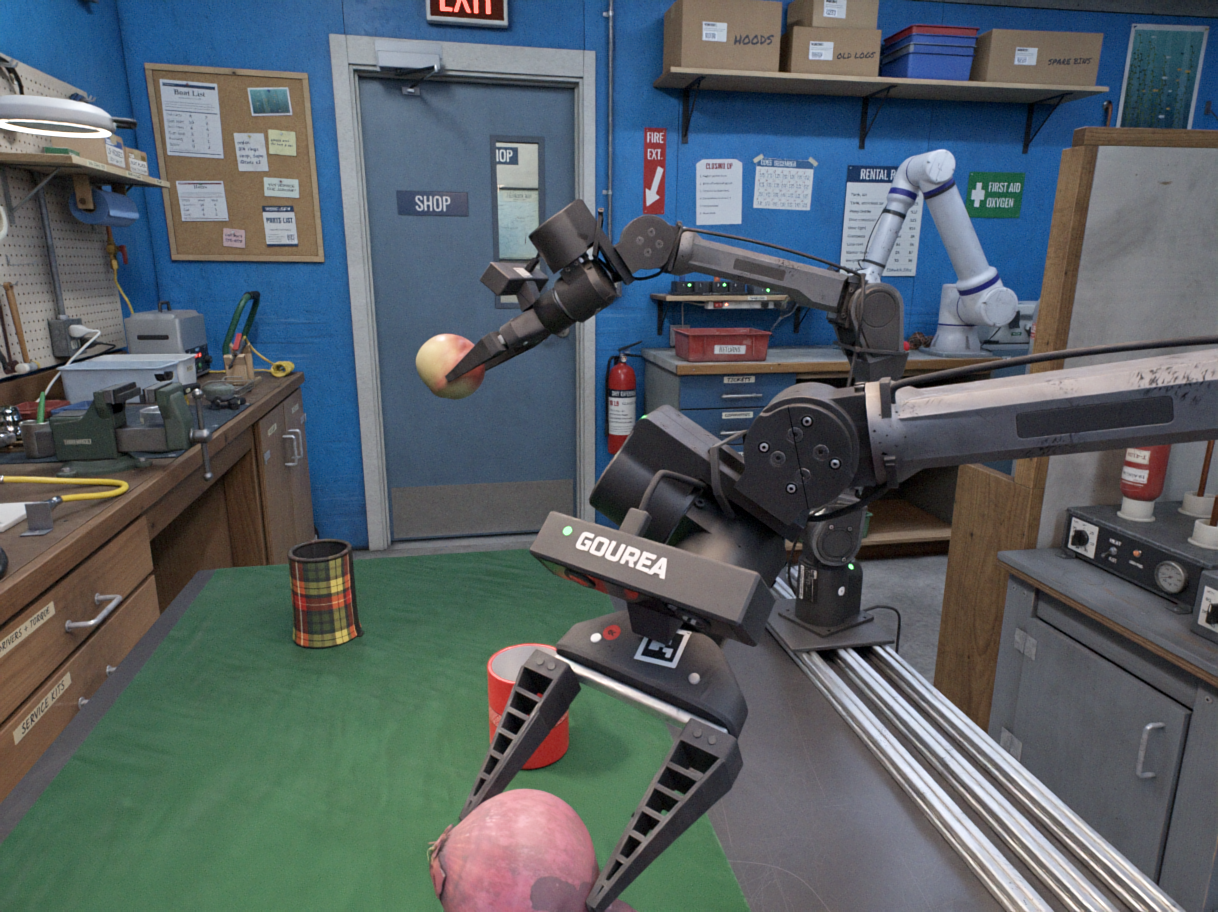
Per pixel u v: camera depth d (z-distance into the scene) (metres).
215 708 0.861
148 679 0.920
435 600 1.133
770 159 3.521
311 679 0.919
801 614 1.006
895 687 0.912
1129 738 1.589
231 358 2.482
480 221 3.414
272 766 0.763
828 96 3.506
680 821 0.341
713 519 0.439
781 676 0.933
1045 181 3.811
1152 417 0.352
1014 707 1.925
